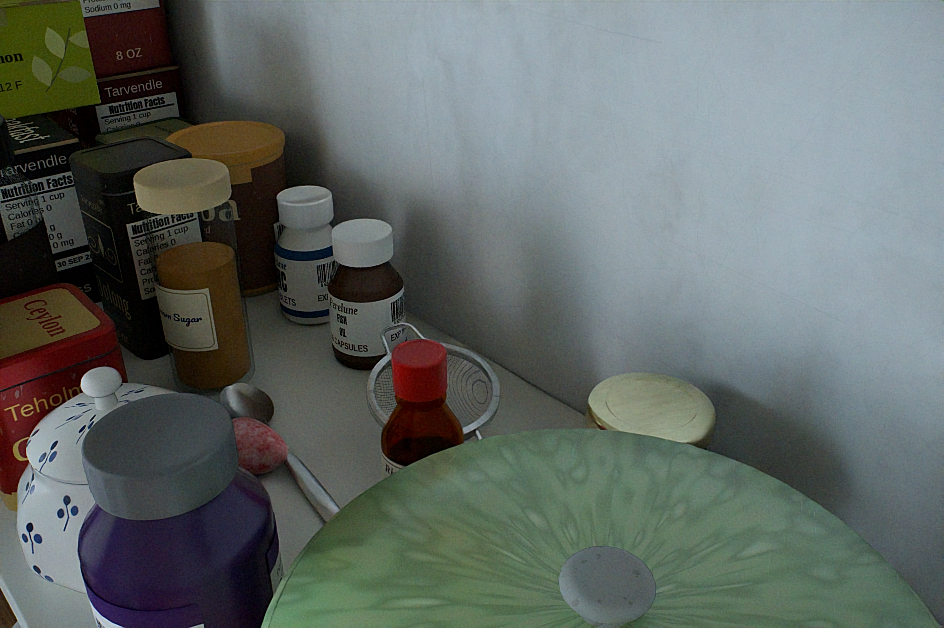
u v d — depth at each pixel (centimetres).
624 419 39.9
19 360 41.5
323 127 64.2
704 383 44.1
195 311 50.6
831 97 34.4
